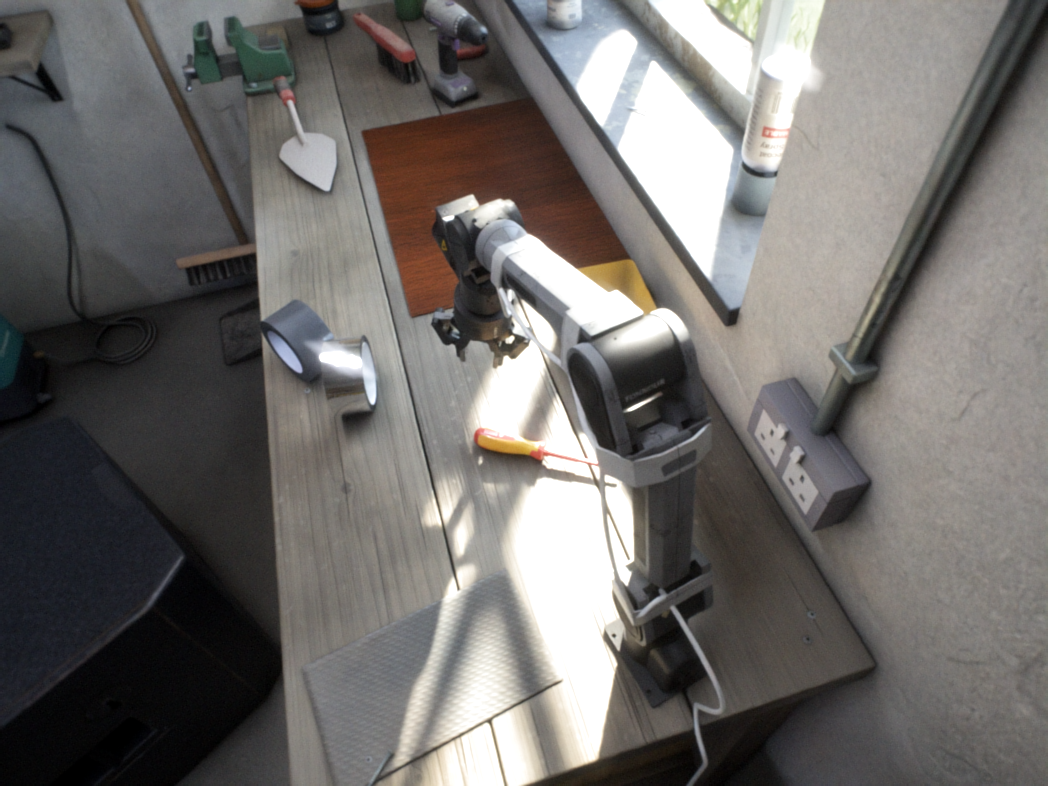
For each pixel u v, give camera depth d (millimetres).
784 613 801
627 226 1187
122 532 1278
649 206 1029
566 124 1381
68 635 1159
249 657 1517
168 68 1905
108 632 1158
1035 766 570
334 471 957
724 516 883
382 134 1506
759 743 1123
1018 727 578
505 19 1646
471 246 703
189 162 2189
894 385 619
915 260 541
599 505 902
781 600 810
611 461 532
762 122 875
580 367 516
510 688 761
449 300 1160
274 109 1605
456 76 1562
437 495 925
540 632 801
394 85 1649
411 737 735
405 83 1634
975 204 488
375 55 1753
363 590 845
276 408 1034
